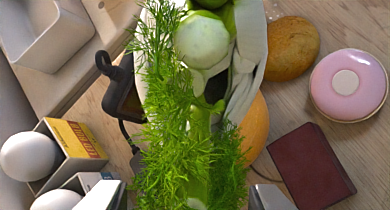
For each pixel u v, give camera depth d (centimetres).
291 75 42.8
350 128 40.4
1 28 60.0
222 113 18.4
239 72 17.6
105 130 54.2
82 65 60.7
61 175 48.1
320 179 36.0
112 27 59.3
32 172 45.2
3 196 51.2
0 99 65.0
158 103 10.7
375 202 38.4
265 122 37.9
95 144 53.4
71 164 47.9
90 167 51.2
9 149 44.7
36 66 59.2
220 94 22.6
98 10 61.0
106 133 54.1
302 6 44.7
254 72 22.7
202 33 10.9
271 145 38.5
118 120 50.0
